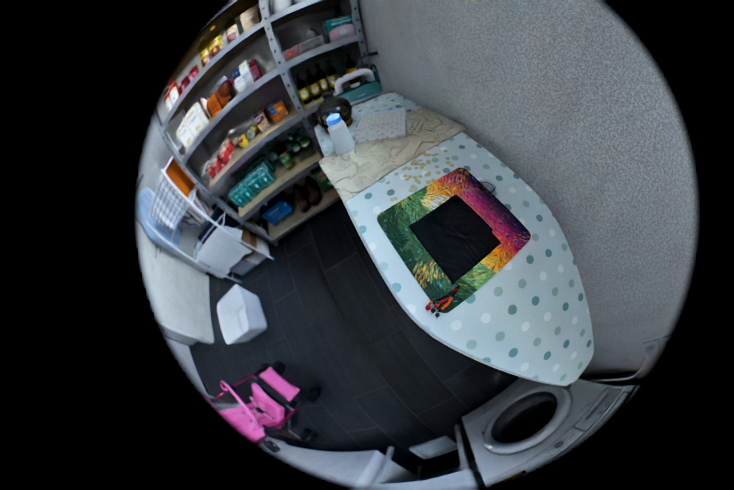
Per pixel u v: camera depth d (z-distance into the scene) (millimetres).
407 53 489
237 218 836
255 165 911
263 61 525
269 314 963
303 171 1019
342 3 469
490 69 305
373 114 543
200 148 516
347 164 430
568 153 266
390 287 281
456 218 327
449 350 863
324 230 1338
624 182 162
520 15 139
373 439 450
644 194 119
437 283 275
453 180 378
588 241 296
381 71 727
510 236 305
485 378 728
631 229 166
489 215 330
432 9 263
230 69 365
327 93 421
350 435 449
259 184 919
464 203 342
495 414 417
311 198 1313
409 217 339
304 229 1355
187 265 693
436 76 469
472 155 419
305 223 1385
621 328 178
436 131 474
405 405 660
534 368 175
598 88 127
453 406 635
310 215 1327
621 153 147
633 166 130
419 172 398
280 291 1074
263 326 855
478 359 207
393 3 314
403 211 347
